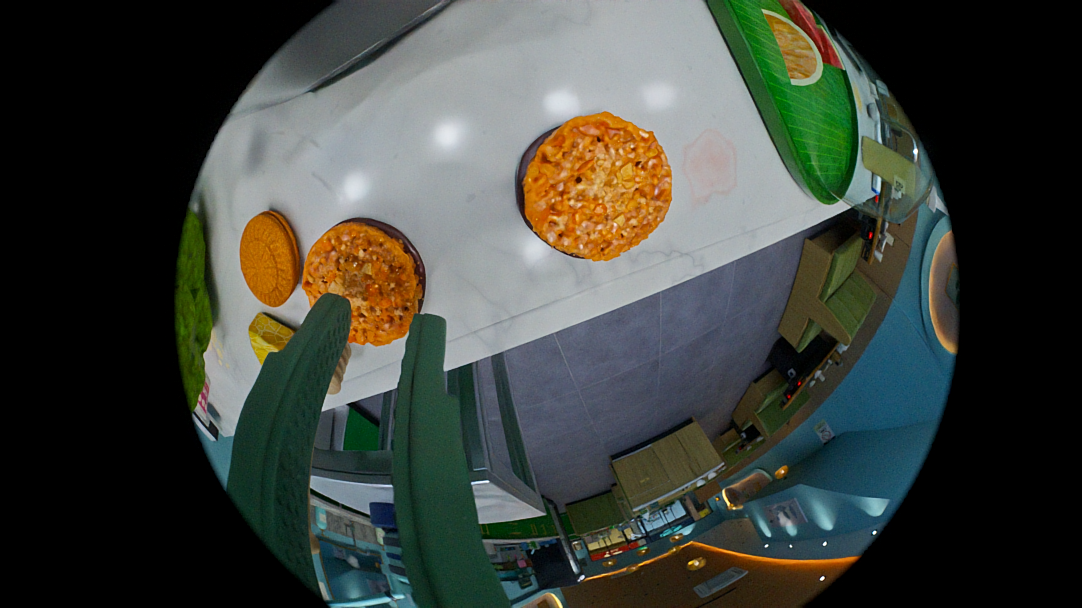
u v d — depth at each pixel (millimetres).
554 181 80
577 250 97
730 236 128
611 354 1586
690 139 89
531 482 485
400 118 56
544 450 2213
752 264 1524
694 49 58
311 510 489
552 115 73
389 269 79
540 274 110
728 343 2042
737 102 78
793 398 2154
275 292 57
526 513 385
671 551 3531
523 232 97
